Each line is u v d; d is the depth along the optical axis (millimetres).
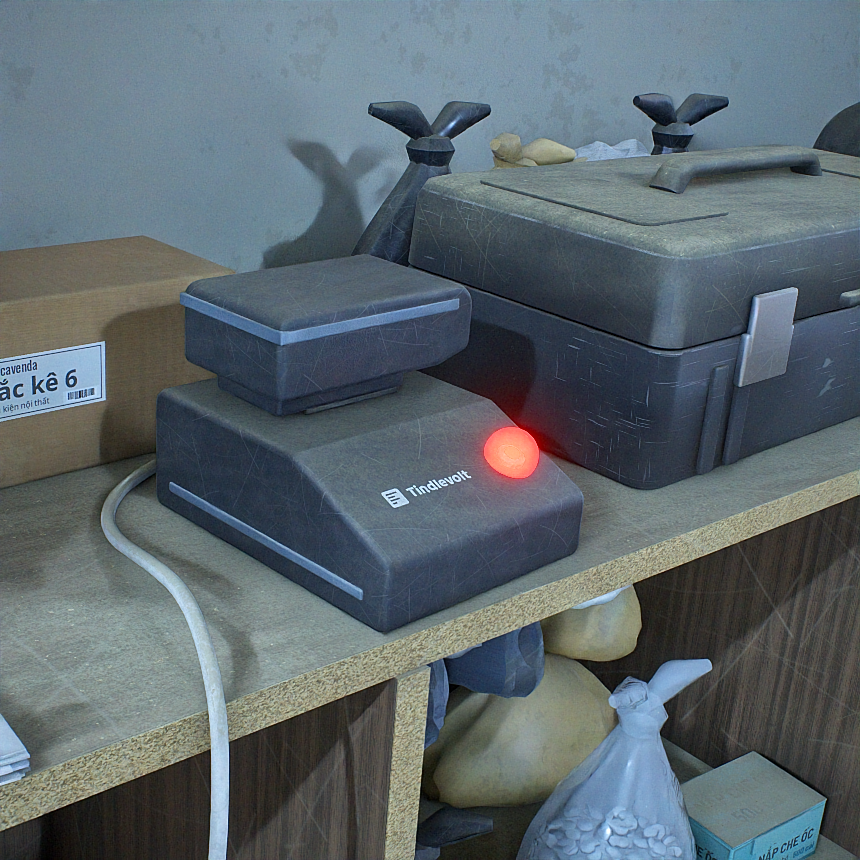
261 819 668
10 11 764
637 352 688
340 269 648
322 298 596
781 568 991
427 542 557
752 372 727
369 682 547
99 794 819
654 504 703
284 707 518
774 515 725
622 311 690
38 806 454
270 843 665
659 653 1102
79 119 813
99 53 808
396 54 958
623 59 1119
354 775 594
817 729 994
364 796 591
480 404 648
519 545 598
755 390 750
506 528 587
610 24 1095
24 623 540
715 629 1051
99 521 633
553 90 1076
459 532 569
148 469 678
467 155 1036
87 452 685
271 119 905
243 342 584
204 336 605
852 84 1360
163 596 569
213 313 594
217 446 607
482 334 772
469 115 874
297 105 916
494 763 995
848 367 820
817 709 991
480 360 779
